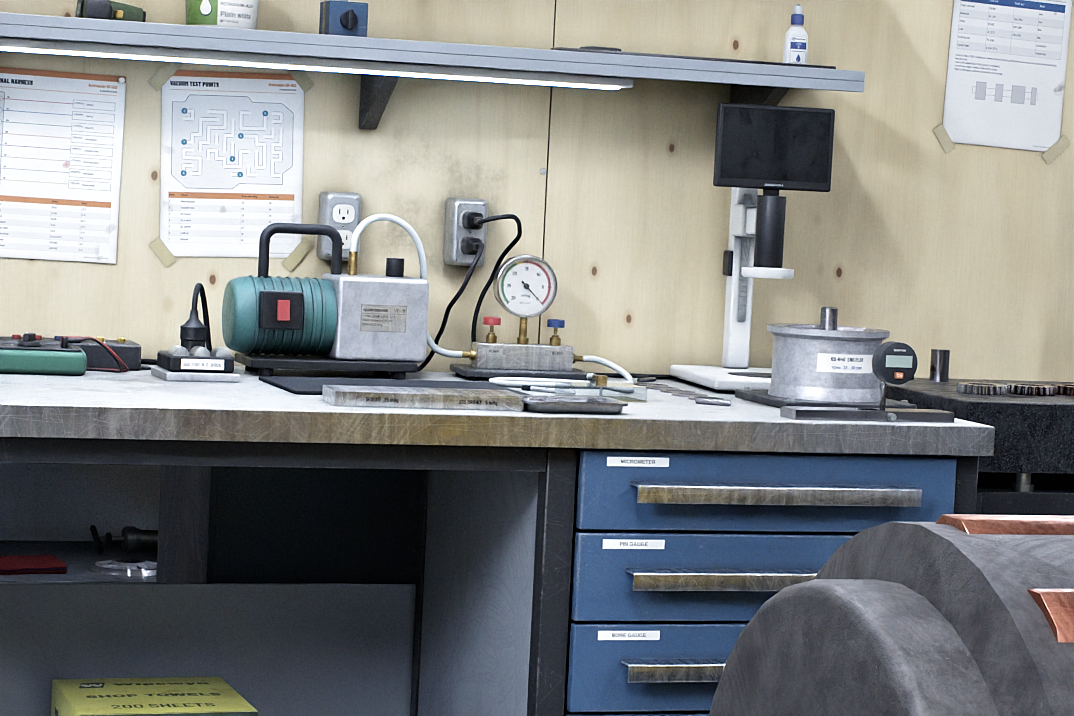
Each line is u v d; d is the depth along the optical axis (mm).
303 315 3629
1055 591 1379
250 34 3537
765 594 3308
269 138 3786
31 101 3680
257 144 3781
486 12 3871
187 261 3766
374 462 3164
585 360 3829
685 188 3987
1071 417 3598
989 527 1463
